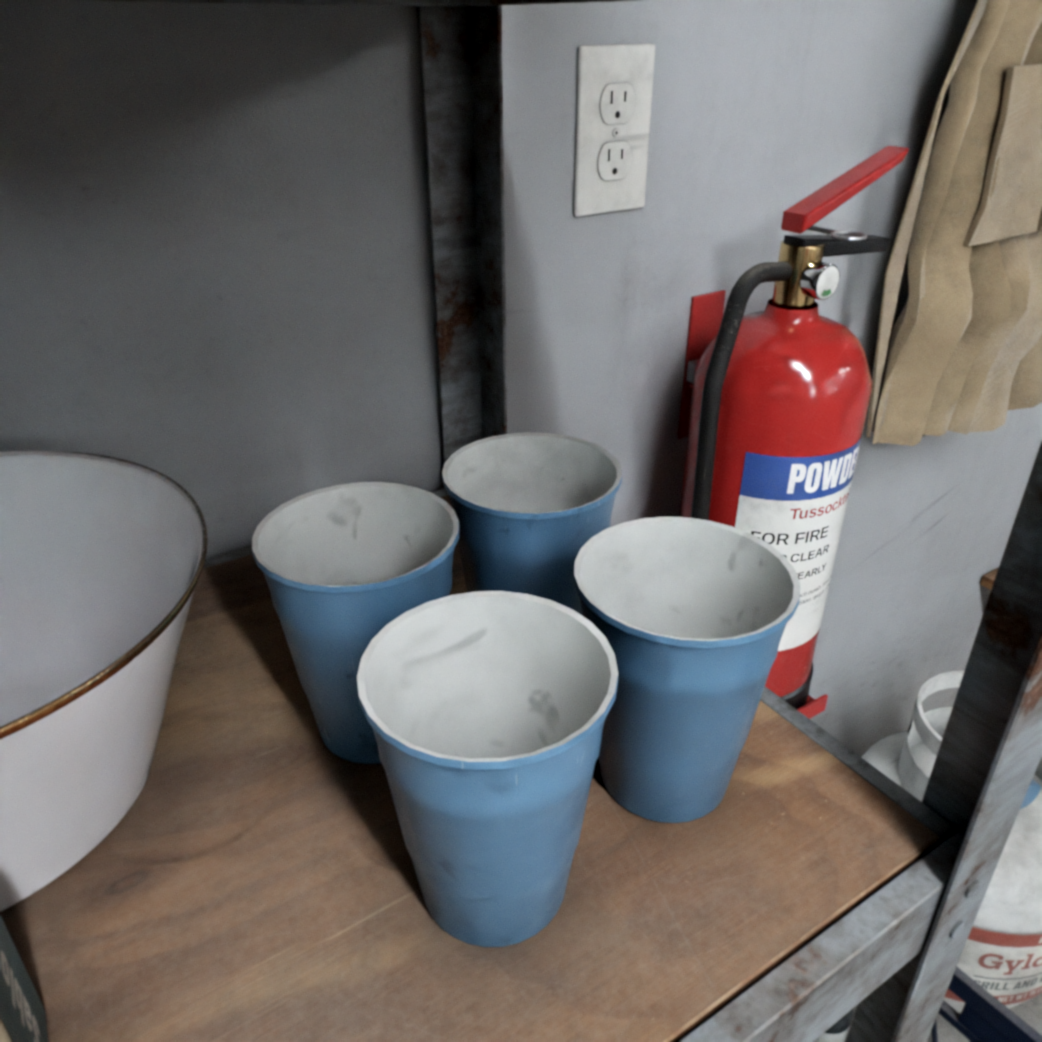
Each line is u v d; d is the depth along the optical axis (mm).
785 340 675
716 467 725
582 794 313
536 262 661
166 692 393
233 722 456
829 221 826
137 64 468
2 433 507
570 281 687
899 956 380
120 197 489
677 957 340
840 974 344
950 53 820
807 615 782
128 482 450
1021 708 316
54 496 463
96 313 507
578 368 730
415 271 608
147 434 553
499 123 549
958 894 375
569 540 424
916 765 1105
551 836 309
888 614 1257
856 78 767
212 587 565
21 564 467
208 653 506
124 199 491
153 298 521
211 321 545
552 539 419
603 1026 318
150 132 484
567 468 488
